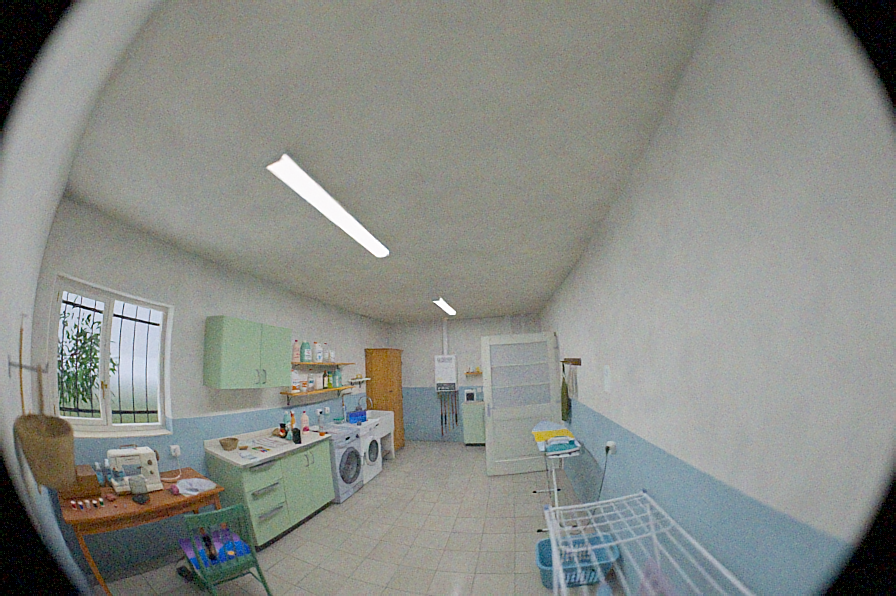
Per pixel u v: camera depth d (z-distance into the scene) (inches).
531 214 65.85
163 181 34.91
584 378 97.98
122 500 20.21
